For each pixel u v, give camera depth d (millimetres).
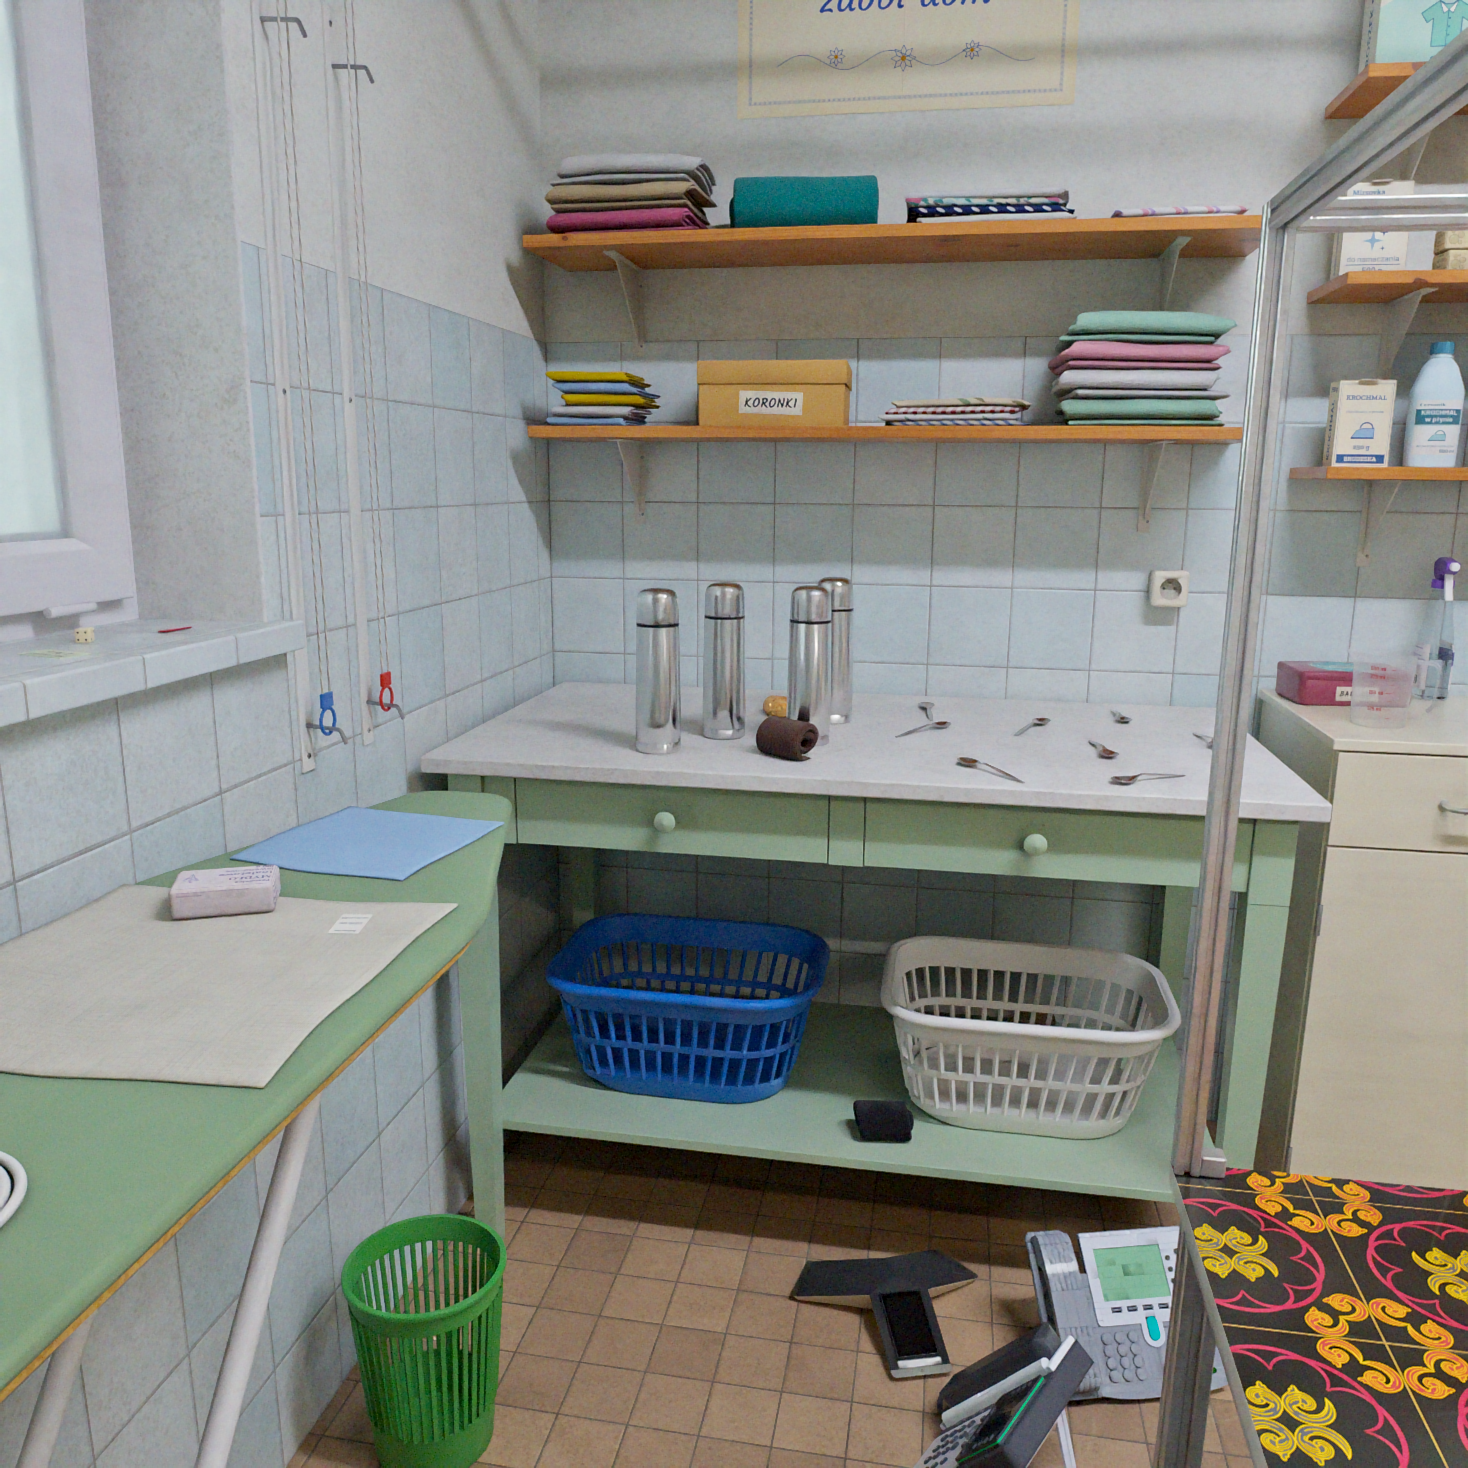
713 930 2239
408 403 1726
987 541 2211
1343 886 1775
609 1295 1848
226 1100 708
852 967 2438
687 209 1980
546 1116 1959
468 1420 1593
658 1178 2161
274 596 1405
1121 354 1891
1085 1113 1973
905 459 2207
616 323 2254
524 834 1786
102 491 1318
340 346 1523
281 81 1310
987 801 1606
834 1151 1863
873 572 2262
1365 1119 1843
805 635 1794
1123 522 2159
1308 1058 1839
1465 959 1764
